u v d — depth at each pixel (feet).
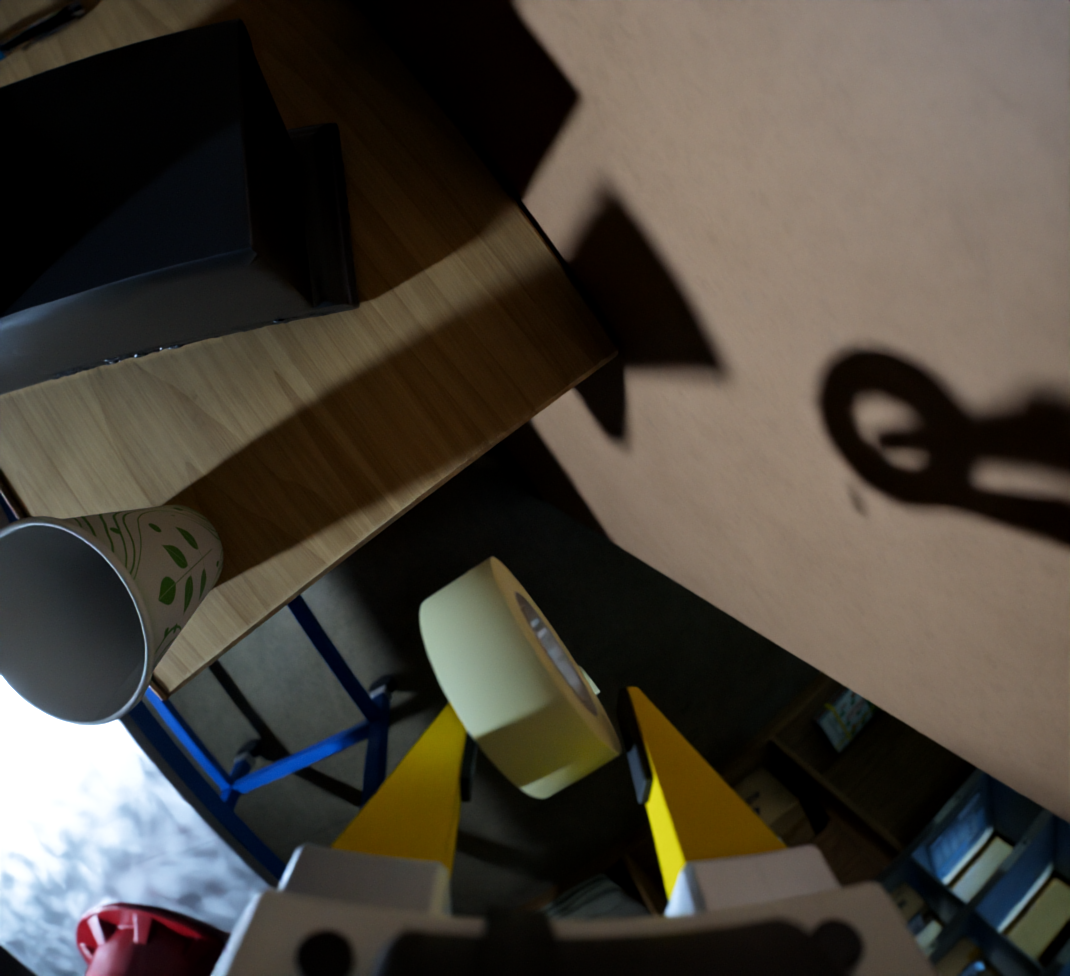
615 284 0.777
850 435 0.518
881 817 3.885
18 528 0.418
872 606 0.677
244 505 0.801
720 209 0.471
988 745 0.548
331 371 0.808
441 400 0.851
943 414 0.377
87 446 0.728
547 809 4.343
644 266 0.672
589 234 0.735
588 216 0.700
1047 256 0.218
